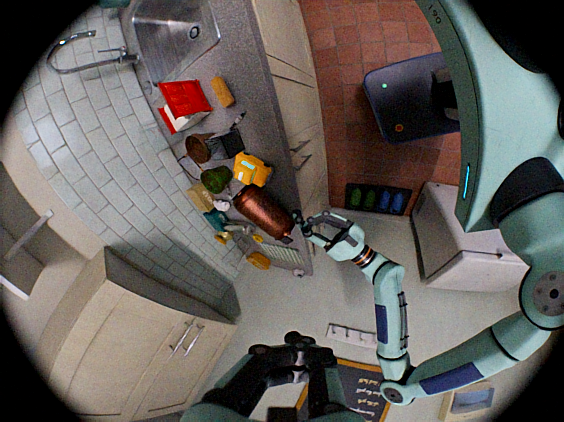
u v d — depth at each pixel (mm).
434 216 745
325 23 397
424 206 908
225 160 490
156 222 554
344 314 771
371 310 743
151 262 535
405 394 117
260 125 343
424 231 864
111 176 342
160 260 580
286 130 465
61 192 174
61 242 181
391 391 144
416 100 458
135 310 257
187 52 293
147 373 213
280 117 333
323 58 606
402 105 515
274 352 98
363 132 914
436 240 682
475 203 151
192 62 226
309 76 553
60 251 174
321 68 668
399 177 1034
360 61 543
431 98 408
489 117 66
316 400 51
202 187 637
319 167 933
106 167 316
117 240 390
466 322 423
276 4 185
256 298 975
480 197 139
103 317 167
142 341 251
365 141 960
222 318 702
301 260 838
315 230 1053
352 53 518
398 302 250
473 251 409
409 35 276
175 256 659
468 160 142
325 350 103
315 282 996
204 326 459
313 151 748
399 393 128
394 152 913
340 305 824
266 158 421
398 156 919
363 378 430
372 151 991
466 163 151
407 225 1179
